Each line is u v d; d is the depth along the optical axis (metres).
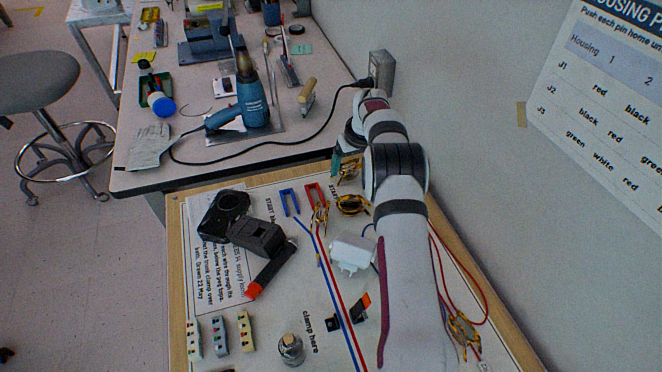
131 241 1.759
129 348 1.420
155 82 1.248
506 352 0.624
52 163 1.865
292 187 0.886
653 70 0.360
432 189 0.909
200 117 1.117
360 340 0.640
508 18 0.528
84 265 1.670
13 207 1.906
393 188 0.375
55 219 1.851
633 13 0.364
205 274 0.728
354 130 0.714
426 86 0.810
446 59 0.708
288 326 0.657
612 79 0.402
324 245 0.774
